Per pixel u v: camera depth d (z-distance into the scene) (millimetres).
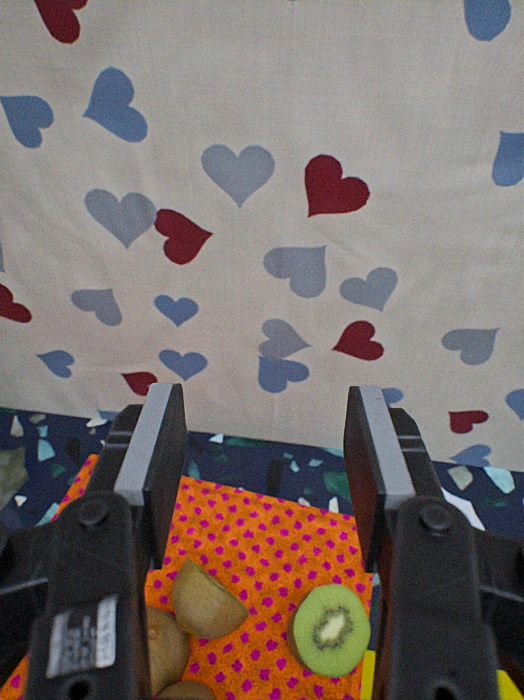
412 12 250
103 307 411
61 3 268
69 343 445
